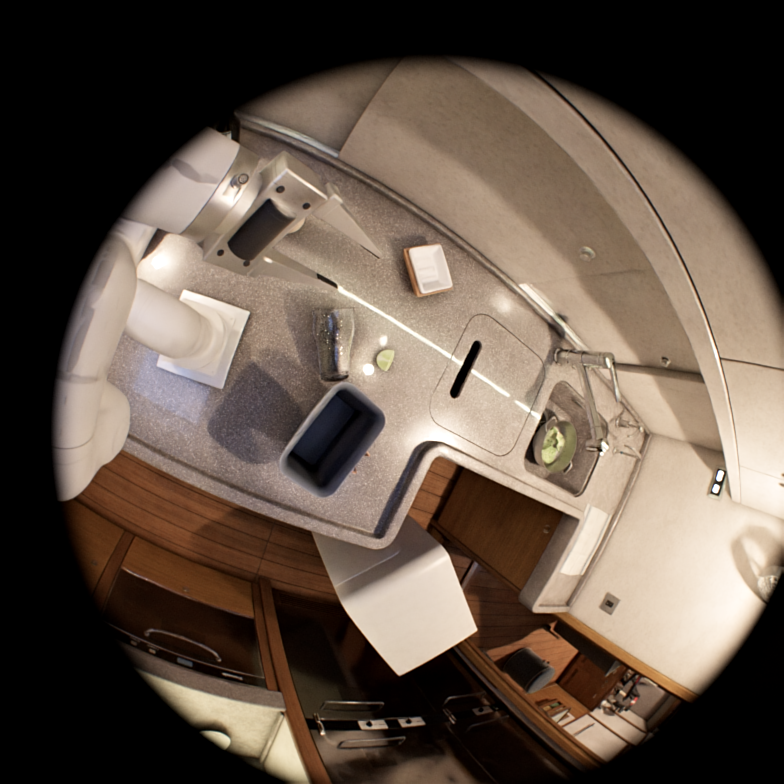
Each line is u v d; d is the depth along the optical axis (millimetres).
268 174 165
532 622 2602
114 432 207
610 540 1420
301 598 1734
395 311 776
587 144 202
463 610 1153
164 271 498
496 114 342
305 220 625
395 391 818
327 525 772
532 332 979
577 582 1430
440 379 869
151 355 529
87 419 138
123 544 1045
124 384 505
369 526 857
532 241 665
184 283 532
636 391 1133
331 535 781
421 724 1040
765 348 272
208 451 636
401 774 697
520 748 981
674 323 658
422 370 840
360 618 953
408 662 1094
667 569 1113
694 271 272
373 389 792
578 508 1272
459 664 1665
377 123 441
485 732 1077
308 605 1701
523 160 430
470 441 950
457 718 1150
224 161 123
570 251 629
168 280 509
